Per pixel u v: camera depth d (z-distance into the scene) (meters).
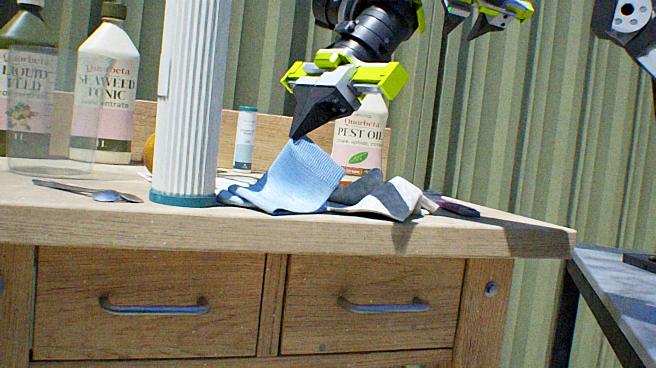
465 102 1.521
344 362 0.779
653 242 1.810
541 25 1.588
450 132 1.514
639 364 0.609
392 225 0.714
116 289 0.658
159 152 0.651
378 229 0.708
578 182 1.692
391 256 0.786
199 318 0.697
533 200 1.634
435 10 1.423
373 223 0.705
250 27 1.297
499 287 0.848
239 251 0.647
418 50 1.416
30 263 0.613
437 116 1.471
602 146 1.717
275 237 0.660
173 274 0.680
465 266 0.836
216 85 0.650
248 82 1.307
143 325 0.673
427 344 0.821
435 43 1.432
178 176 0.644
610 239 1.730
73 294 0.641
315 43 1.356
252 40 1.301
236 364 0.724
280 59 1.303
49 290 0.631
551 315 1.671
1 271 0.603
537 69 1.597
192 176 0.647
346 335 0.772
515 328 1.655
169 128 0.641
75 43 1.143
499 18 1.124
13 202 0.558
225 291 0.706
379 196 0.729
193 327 0.695
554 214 1.646
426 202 0.807
